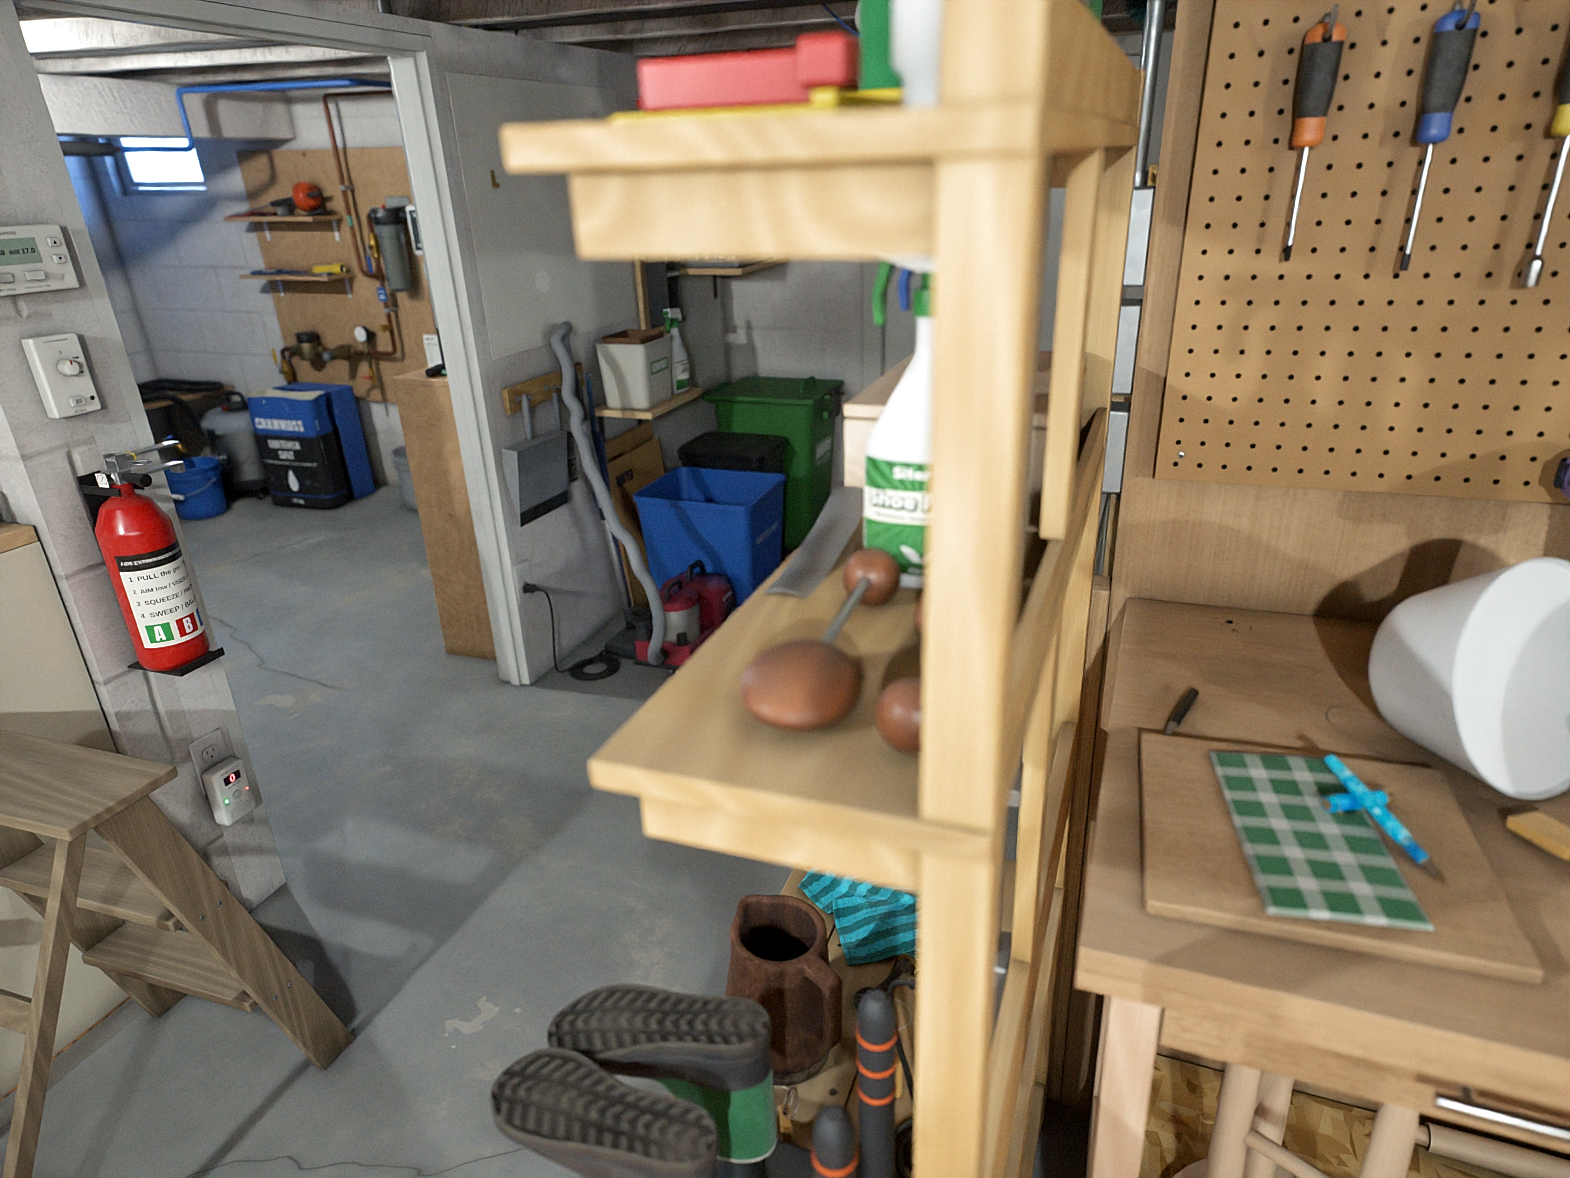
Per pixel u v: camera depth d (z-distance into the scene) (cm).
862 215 41.4
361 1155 158.2
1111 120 68.9
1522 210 95.1
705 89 50.0
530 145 44.0
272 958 159.1
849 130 39.2
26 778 135.8
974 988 54.5
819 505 391.1
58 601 169.3
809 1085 112.2
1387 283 100.7
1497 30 90.9
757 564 324.5
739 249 43.8
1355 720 96.4
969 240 39.6
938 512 44.5
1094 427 104.9
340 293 456.9
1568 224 94.4
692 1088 88.0
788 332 392.2
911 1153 103.7
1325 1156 135.1
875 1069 81.3
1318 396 106.6
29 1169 130.3
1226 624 116.2
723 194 43.1
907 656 68.1
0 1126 166.5
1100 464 109.2
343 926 205.4
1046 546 86.2
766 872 215.7
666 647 289.8
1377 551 113.1
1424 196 97.1
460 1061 173.5
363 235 440.6
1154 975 68.8
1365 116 96.2
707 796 55.3
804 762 56.5
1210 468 113.1
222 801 196.3
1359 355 103.9
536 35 278.4
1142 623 117.3
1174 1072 147.2
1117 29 308.2
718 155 41.3
